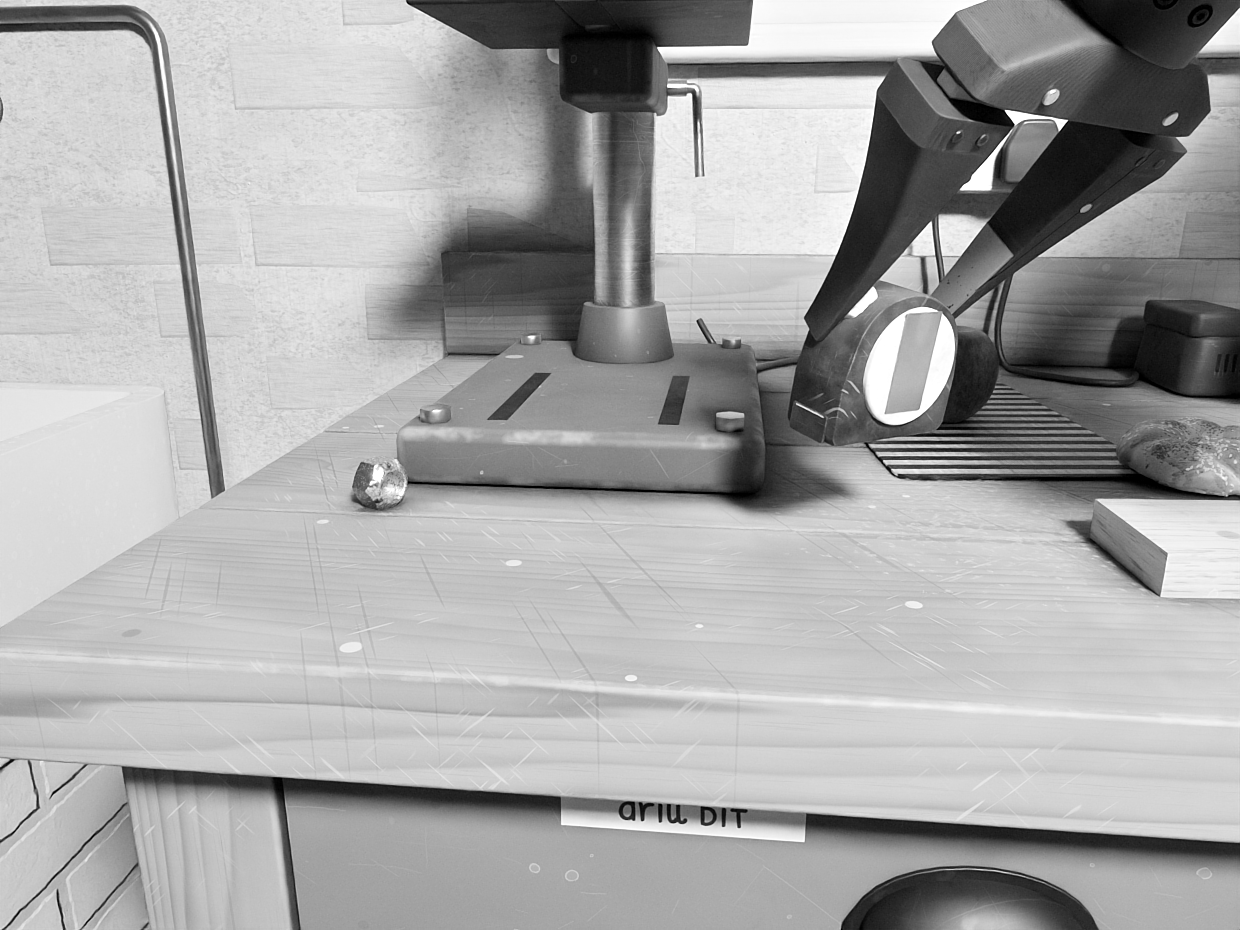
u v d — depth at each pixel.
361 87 0.911
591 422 0.545
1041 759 0.319
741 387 0.638
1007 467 0.572
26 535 0.797
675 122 0.890
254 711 0.348
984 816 0.328
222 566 0.429
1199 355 0.757
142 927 1.001
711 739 0.331
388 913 0.418
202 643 0.358
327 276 0.968
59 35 0.927
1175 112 0.339
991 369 0.650
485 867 0.405
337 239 0.956
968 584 0.411
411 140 0.920
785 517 0.494
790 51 0.830
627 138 0.685
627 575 0.420
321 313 0.980
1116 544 0.438
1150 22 0.294
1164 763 0.315
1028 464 0.578
